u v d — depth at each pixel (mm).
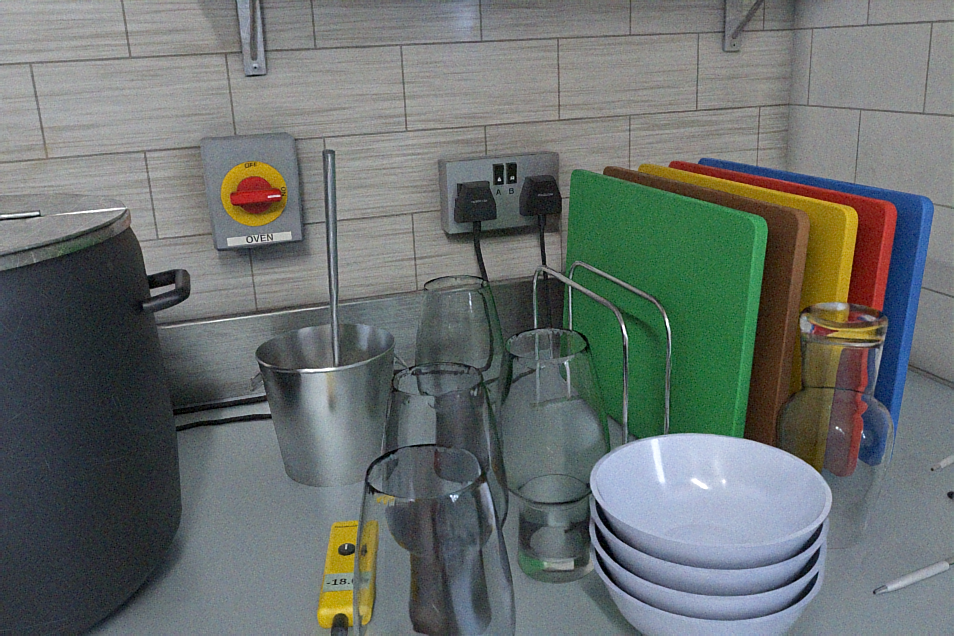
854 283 733
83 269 556
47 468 538
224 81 951
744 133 1175
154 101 934
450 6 1005
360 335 879
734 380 697
